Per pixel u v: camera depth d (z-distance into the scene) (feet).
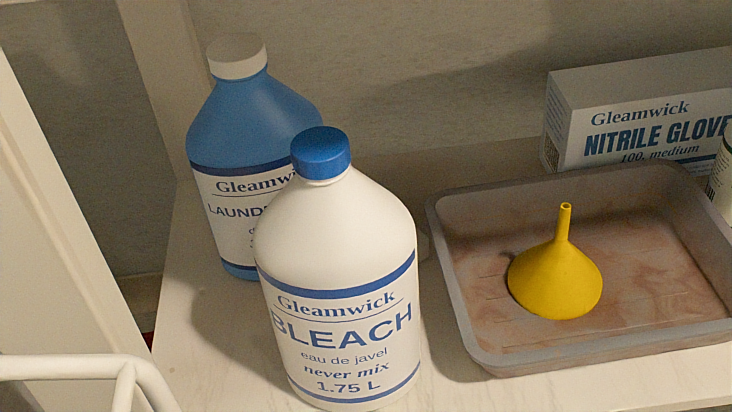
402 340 1.837
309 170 1.503
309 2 2.587
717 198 2.296
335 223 1.561
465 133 3.069
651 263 2.300
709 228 2.207
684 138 2.467
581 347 1.887
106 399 1.451
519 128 3.080
